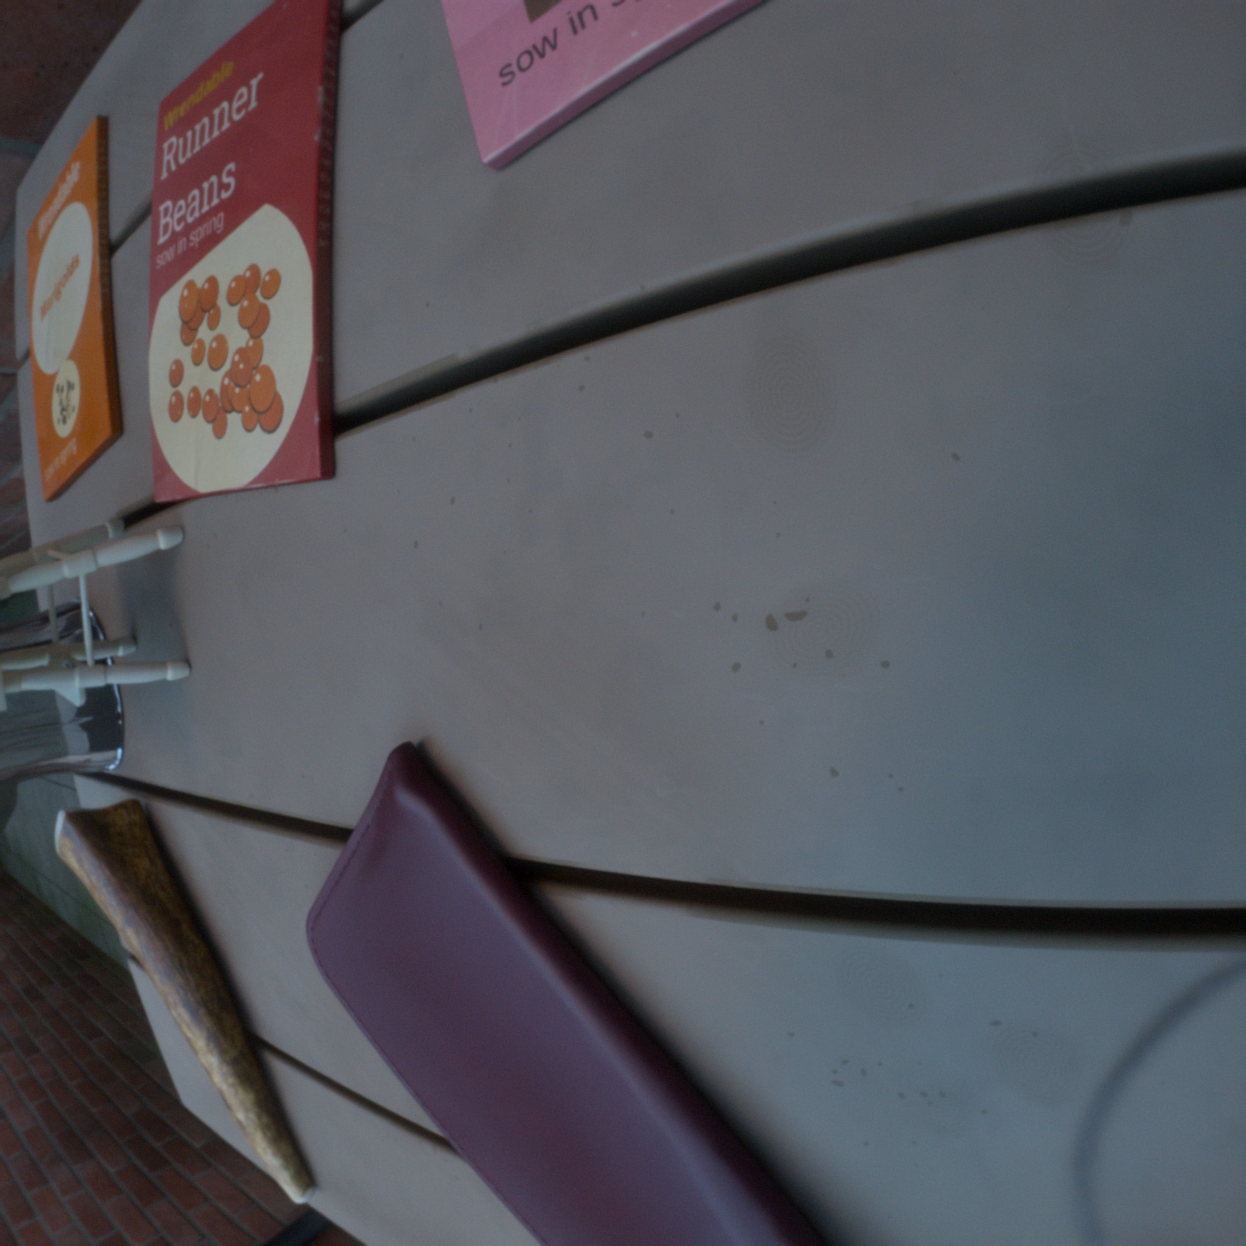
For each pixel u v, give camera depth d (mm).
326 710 158
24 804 3082
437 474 130
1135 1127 83
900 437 89
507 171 113
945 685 91
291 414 144
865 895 101
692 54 94
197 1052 203
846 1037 105
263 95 139
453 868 131
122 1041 2062
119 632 219
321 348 139
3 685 151
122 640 207
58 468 226
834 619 97
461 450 126
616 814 121
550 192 109
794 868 106
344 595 149
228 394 156
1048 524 82
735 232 96
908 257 85
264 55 138
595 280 108
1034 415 81
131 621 212
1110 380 76
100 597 225
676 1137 112
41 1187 1343
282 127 136
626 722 117
